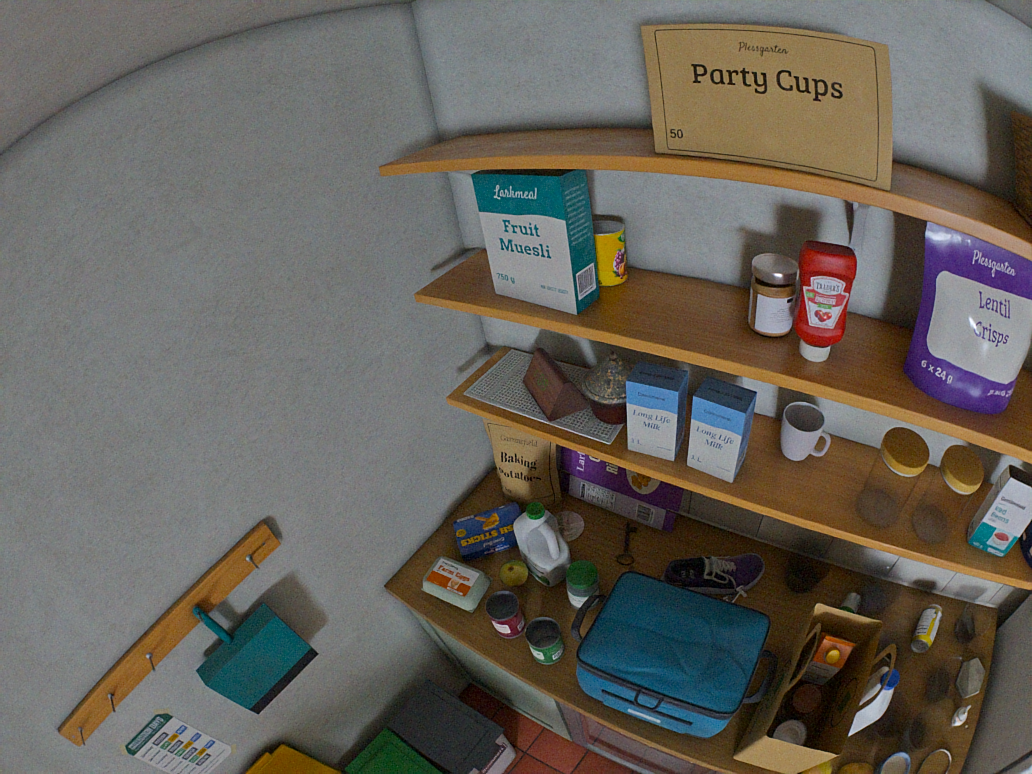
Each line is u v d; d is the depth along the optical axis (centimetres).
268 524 87.2
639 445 89.5
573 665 95.2
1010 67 23.4
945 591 77.4
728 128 47.1
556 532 112.0
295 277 81.4
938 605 72.2
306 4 55.0
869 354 59.1
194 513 72.5
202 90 54.7
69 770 33.7
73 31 17.2
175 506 68.9
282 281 79.3
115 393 56.7
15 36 8.3
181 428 68.3
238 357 75.5
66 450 49.6
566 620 104.9
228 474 77.8
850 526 66.2
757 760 63.2
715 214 75.2
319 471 96.0
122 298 54.9
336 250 87.2
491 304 88.4
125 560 60.2
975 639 62.6
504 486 135.6
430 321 113.2
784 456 82.0
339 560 105.4
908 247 55.6
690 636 73.8
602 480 127.0
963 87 33.7
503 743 125.8
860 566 93.5
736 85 43.2
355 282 92.9
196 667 73.6
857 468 75.0
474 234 111.6
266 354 80.2
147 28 30.3
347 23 70.9
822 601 91.6
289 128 70.7
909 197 36.4
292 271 80.5
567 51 71.5
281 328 81.6
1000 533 46.6
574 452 129.9
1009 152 33.1
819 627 58.6
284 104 68.1
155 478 65.0
